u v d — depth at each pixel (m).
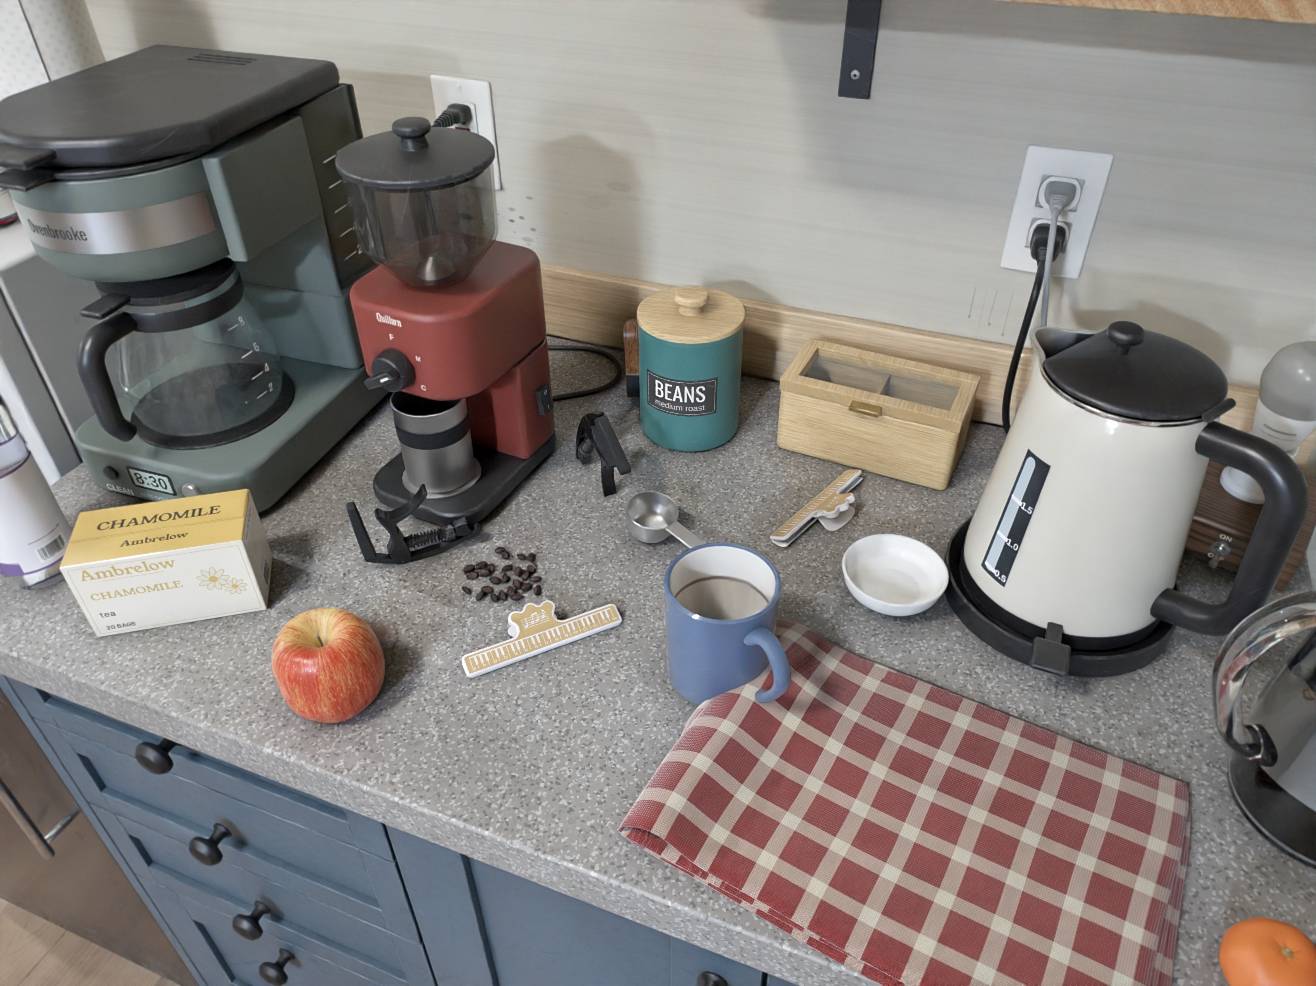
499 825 0.633
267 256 0.911
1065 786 0.645
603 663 0.741
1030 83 0.804
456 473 0.860
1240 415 0.885
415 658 0.746
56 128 0.703
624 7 0.893
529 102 0.986
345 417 0.960
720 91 0.905
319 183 0.942
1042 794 0.641
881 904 0.580
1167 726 0.690
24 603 0.796
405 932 0.899
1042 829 0.621
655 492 0.854
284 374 0.960
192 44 1.102
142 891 1.147
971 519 0.835
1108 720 0.695
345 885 0.908
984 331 0.947
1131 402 0.620
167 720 0.714
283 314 0.949
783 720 0.678
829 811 0.632
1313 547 0.950
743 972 0.692
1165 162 0.801
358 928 0.941
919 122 0.855
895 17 0.812
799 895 0.585
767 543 0.847
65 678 0.741
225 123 0.733
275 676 0.675
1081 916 0.574
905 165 0.881
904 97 0.847
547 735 0.689
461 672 0.735
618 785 0.656
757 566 0.699
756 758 0.656
